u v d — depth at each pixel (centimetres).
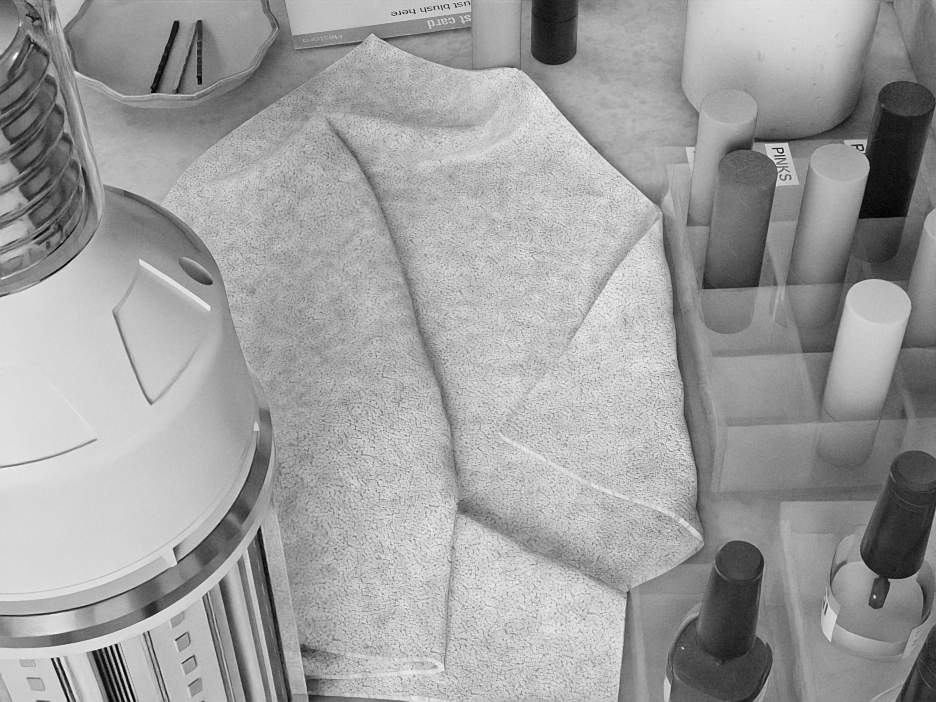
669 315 58.3
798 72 63.4
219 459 31.8
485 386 57.5
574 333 59.2
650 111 67.8
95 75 68.0
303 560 51.1
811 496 54.4
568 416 56.3
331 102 68.1
